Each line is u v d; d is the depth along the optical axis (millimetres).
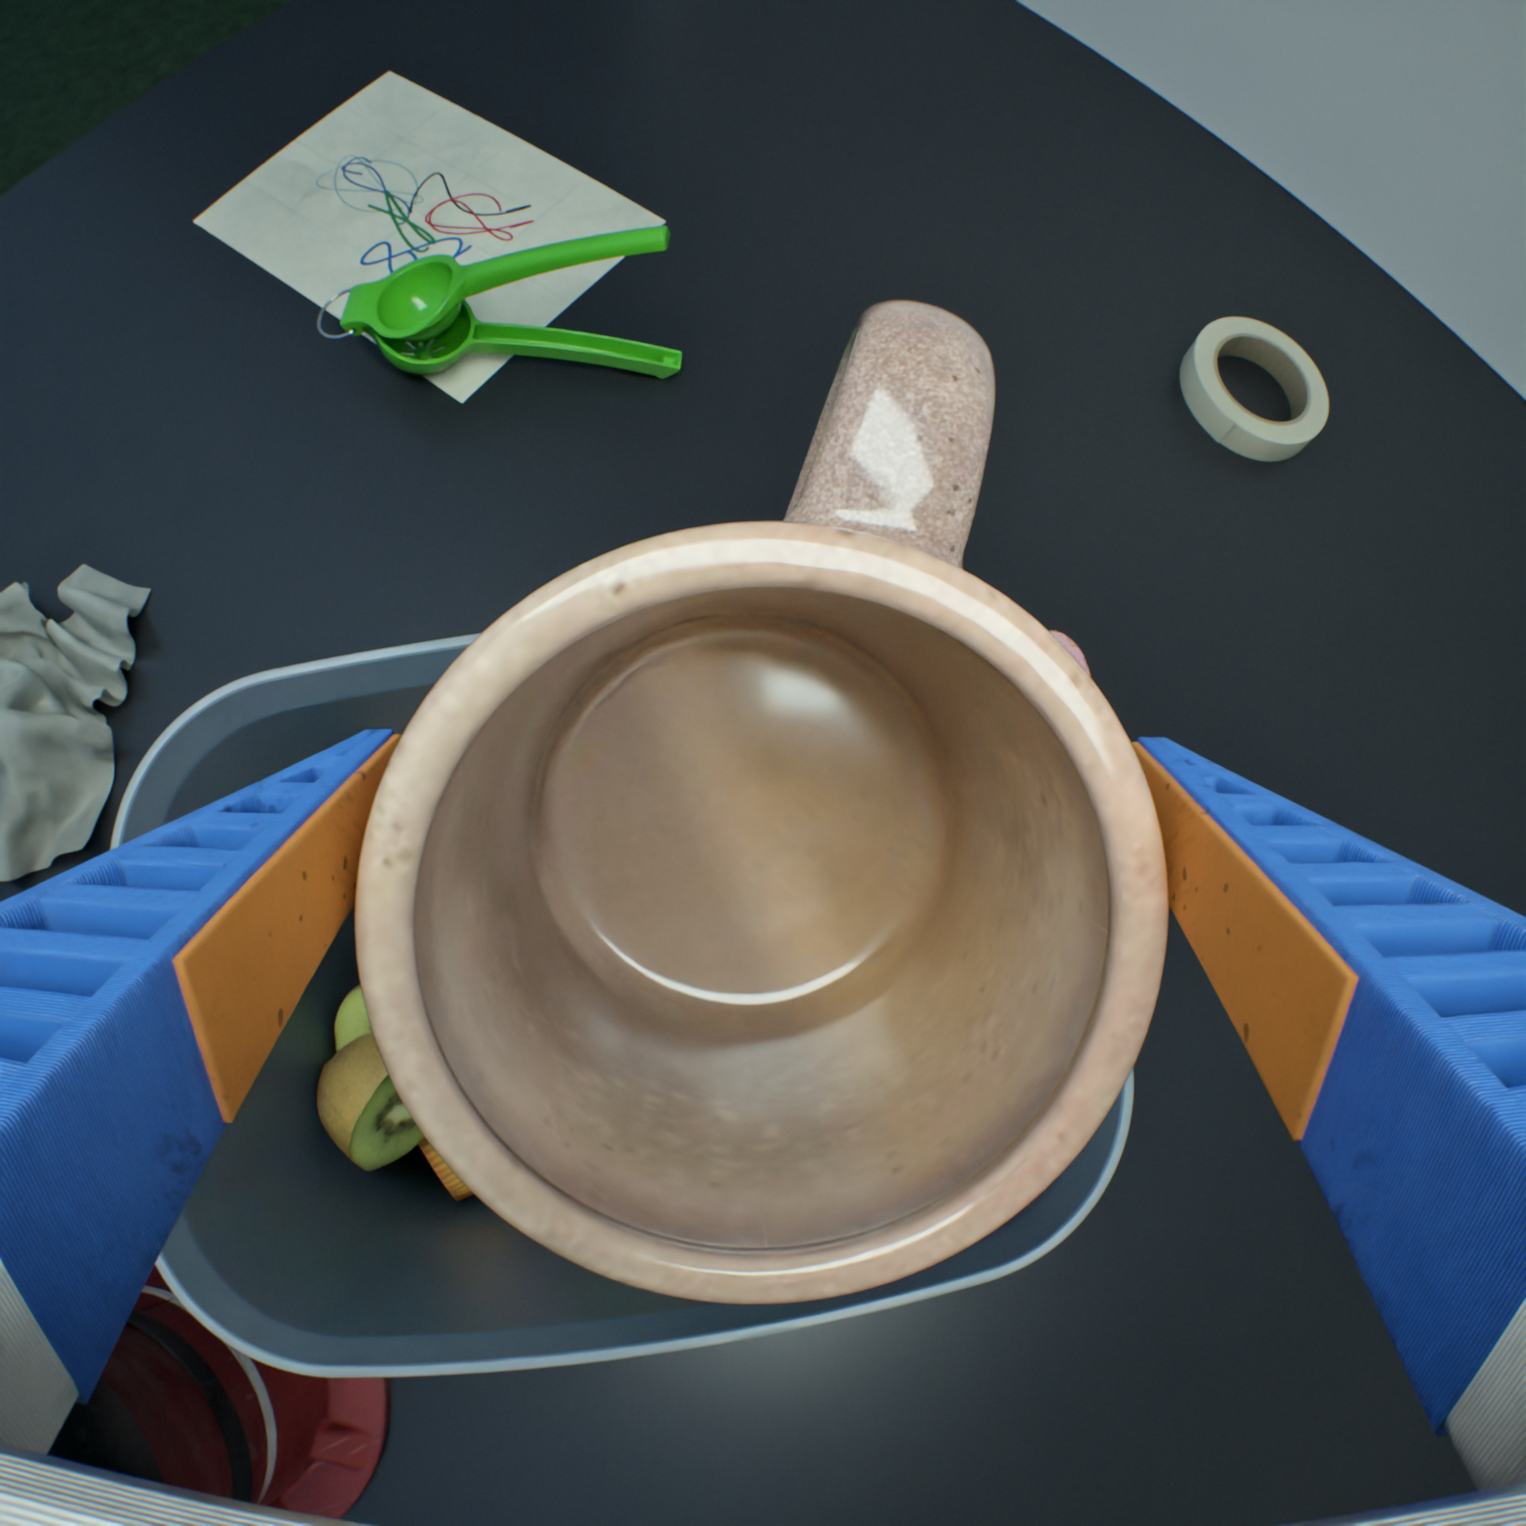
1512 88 575
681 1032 180
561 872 185
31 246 664
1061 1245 547
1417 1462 522
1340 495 694
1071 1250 546
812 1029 181
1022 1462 513
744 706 182
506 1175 116
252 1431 387
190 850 97
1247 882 96
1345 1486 516
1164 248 741
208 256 670
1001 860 156
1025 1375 526
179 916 84
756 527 105
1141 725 631
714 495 646
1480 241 679
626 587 105
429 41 743
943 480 113
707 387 667
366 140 707
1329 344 733
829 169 730
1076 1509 506
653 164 718
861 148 739
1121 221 744
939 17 796
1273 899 90
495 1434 497
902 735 183
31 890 87
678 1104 156
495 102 726
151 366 642
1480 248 683
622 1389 509
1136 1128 567
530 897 172
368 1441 479
